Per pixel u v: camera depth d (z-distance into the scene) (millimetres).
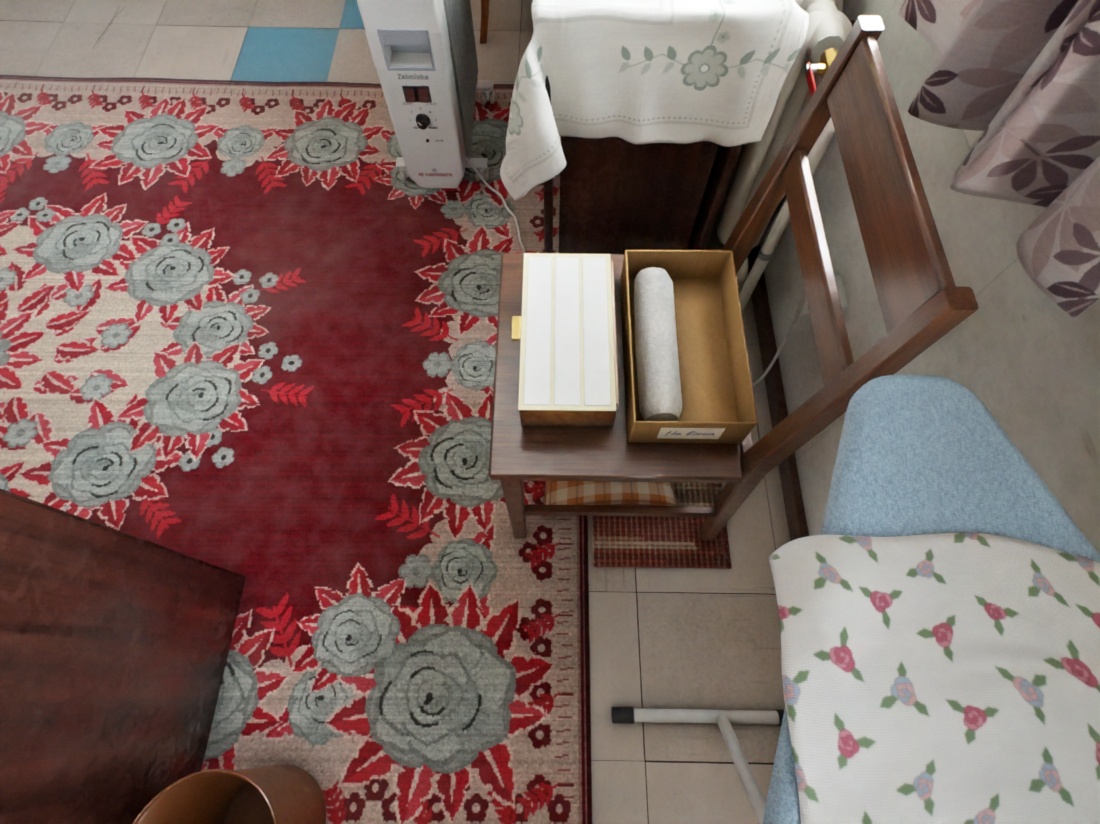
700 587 1246
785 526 1300
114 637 881
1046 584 414
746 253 978
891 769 368
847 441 467
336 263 1591
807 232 750
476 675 1170
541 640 1196
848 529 430
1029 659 394
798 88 1081
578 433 898
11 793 723
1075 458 611
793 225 788
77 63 1925
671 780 1102
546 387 838
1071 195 499
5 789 715
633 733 1134
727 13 836
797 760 368
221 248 1611
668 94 960
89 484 1333
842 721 378
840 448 473
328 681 1166
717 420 904
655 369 870
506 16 2035
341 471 1346
